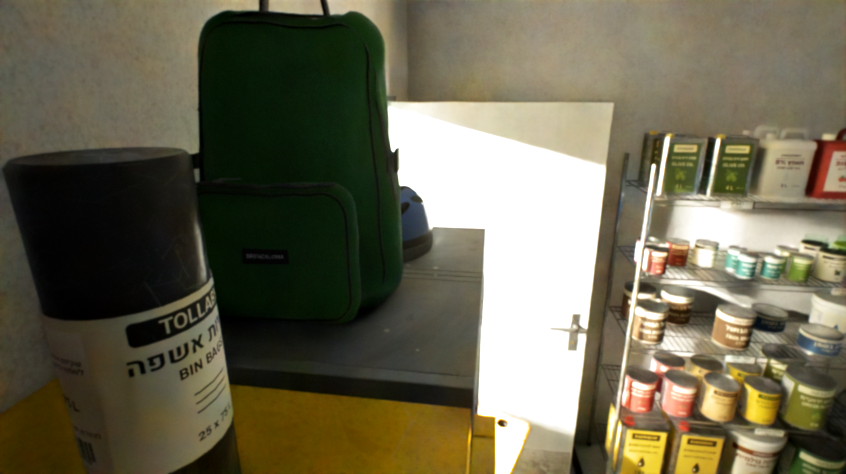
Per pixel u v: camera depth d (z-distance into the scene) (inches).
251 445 15.10
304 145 20.90
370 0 62.39
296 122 20.64
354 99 20.58
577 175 76.62
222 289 20.43
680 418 90.65
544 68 86.48
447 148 77.89
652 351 100.10
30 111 17.37
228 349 20.86
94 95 20.11
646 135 82.37
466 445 15.09
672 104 84.90
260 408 16.89
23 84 17.07
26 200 8.17
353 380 18.84
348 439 15.36
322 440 15.31
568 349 86.23
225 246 19.75
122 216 8.52
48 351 18.50
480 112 75.46
